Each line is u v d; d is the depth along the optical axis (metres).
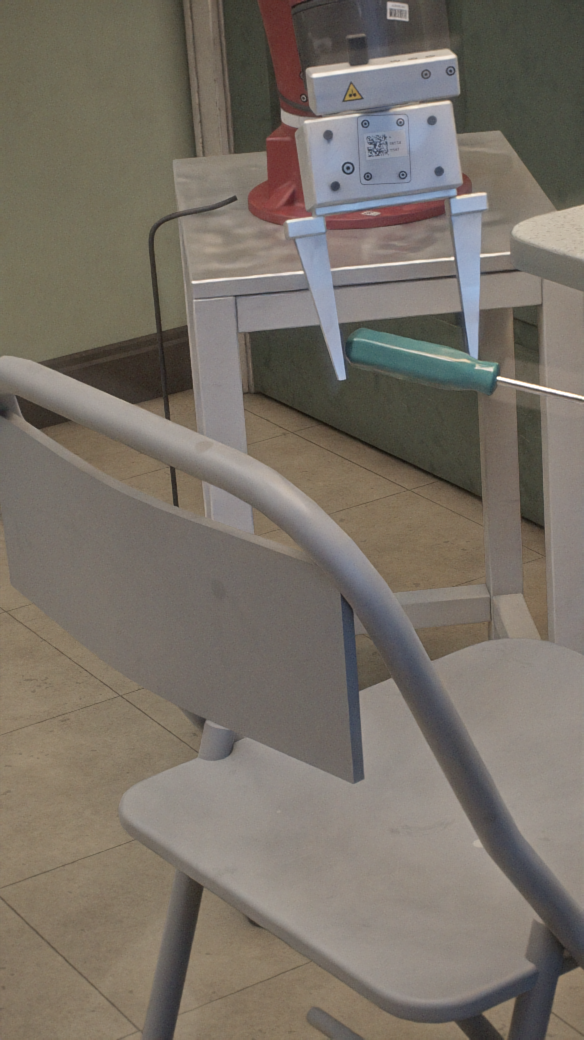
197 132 3.638
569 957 1.414
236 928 2.320
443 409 3.290
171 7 3.593
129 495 1.347
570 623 2.223
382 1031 2.145
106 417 1.340
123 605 1.389
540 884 1.347
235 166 2.438
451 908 1.465
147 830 1.581
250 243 2.172
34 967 2.282
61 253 3.613
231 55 3.534
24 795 2.597
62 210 3.594
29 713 2.778
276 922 1.470
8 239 3.560
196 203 2.315
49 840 2.503
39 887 2.417
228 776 1.639
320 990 2.212
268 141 2.238
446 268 2.088
